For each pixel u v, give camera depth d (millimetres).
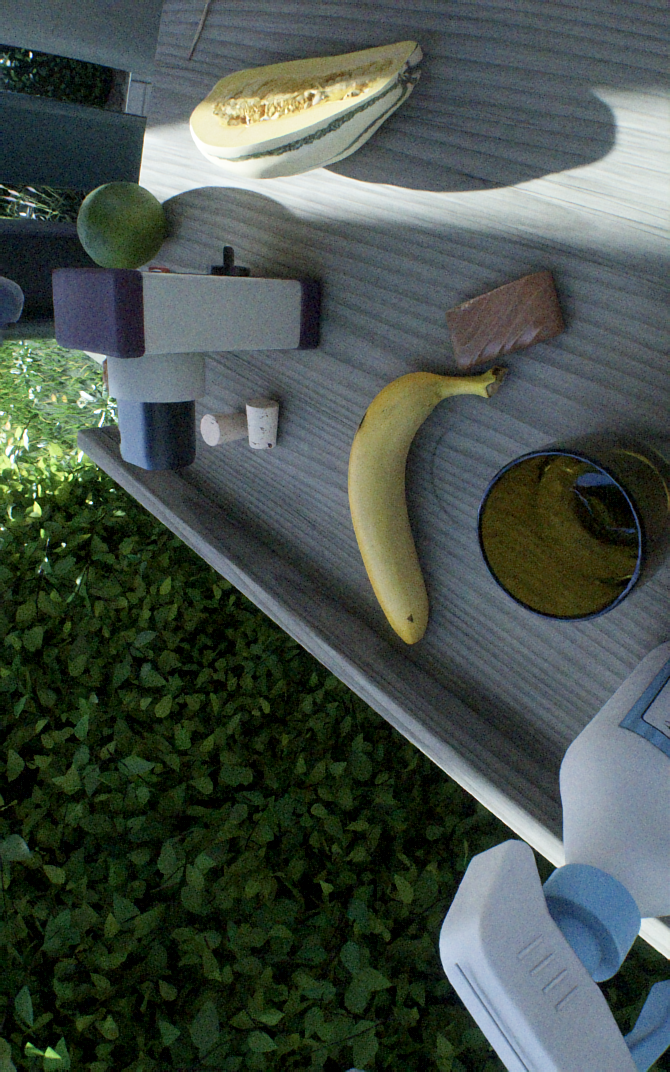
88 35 657
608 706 278
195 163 490
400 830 1240
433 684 442
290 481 503
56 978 943
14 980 922
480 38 317
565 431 343
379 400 383
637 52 270
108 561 1708
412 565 415
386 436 385
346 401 444
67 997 882
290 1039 885
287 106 355
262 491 529
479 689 425
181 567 1798
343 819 1305
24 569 1641
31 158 1125
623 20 269
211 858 1164
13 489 1870
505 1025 166
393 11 346
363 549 417
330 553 491
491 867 192
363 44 365
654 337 301
